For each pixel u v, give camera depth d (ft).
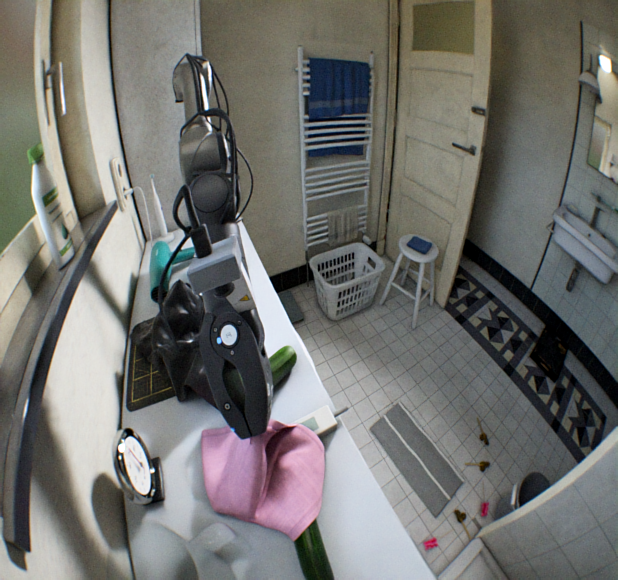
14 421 0.328
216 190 0.932
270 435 1.074
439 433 3.862
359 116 5.024
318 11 3.675
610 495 0.631
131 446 0.902
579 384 3.835
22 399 0.396
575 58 2.316
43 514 0.297
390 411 4.238
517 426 3.630
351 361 5.106
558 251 4.650
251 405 0.828
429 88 4.526
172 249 2.697
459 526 2.666
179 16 1.774
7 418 0.317
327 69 4.145
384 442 3.825
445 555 2.396
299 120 4.615
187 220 3.101
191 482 1.035
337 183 5.968
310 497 0.947
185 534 0.836
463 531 2.591
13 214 0.649
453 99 4.097
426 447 3.698
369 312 6.099
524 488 2.517
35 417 0.426
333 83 4.362
